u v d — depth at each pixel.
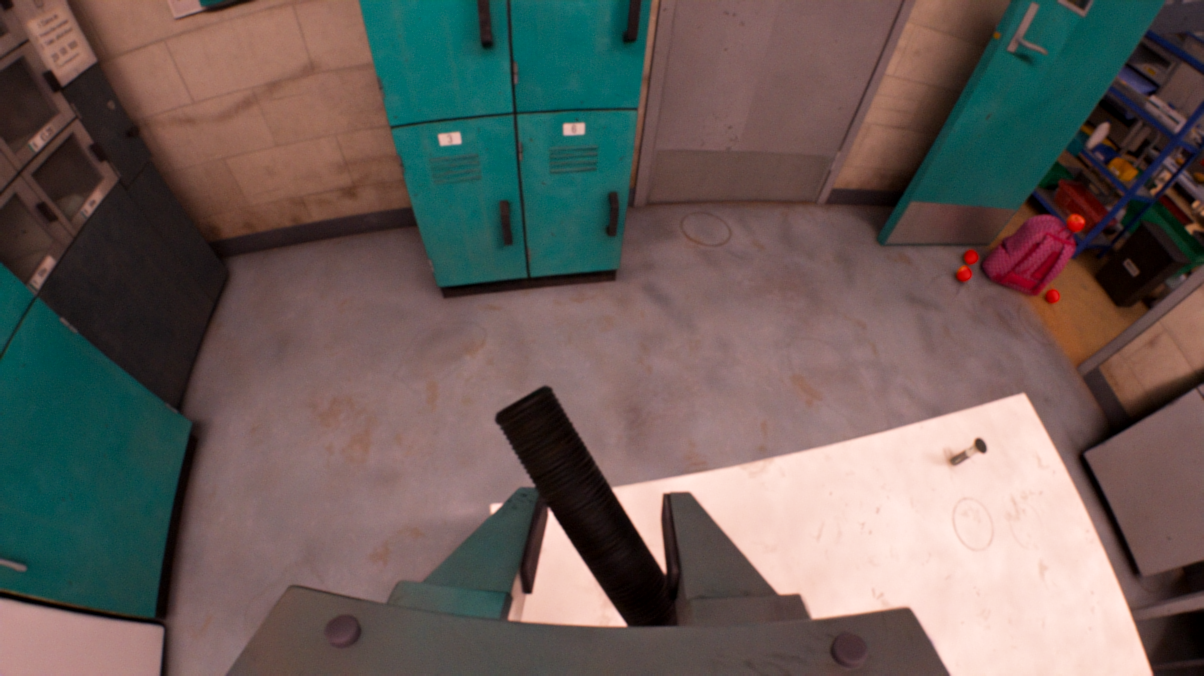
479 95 0.905
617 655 0.062
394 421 1.220
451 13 0.741
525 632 0.066
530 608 0.358
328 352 1.330
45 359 0.568
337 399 1.240
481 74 0.865
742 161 1.722
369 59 1.119
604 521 0.114
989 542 0.404
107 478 0.698
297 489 1.073
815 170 1.808
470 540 0.107
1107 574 0.374
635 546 0.116
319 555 0.985
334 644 0.058
